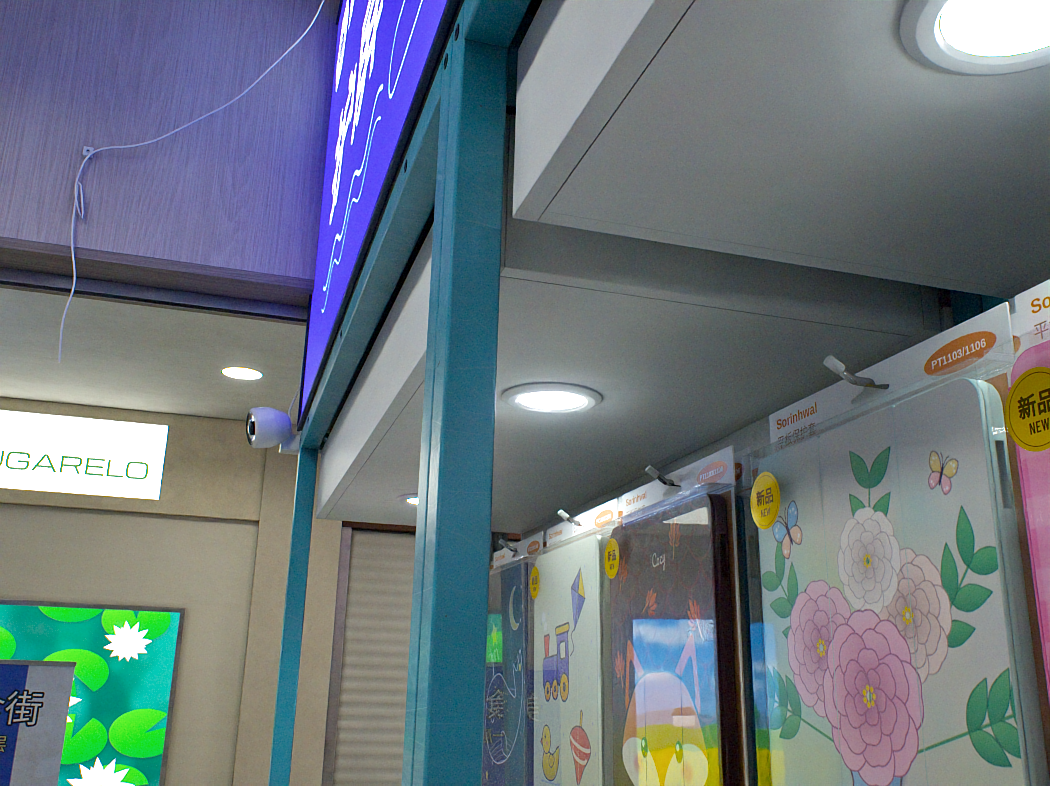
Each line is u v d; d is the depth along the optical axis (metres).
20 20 1.694
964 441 0.415
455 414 0.541
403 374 0.901
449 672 0.504
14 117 1.648
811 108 0.463
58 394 5.840
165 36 1.764
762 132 0.484
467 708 0.502
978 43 0.410
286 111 1.795
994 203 0.546
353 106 1.319
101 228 1.642
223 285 1.714
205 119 1.746
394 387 0.945
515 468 1.218
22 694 5.348
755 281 0.700
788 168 0.516
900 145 0.492
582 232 0.669
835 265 0.629
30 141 1.645
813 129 0.480
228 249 1.696
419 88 0.716
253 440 1.643
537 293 0.685
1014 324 0.432
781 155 0.504
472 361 0.552
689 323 0.733
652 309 0.708
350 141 1.304
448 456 0.533
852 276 0.726
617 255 0.672
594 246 0.669
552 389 0.883
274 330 4.698
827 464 0.508
